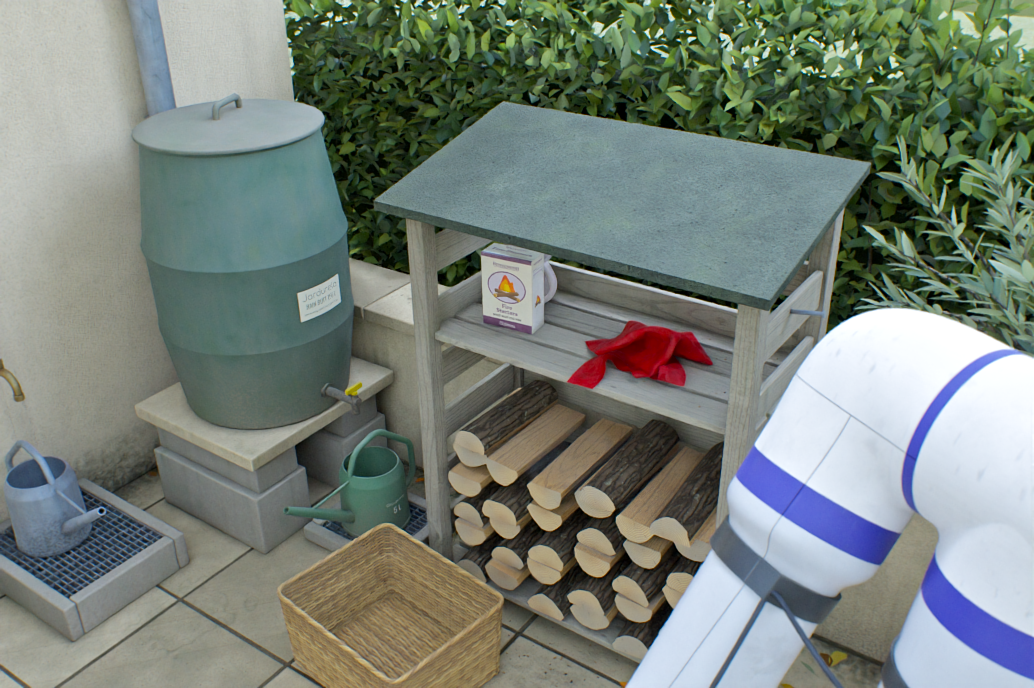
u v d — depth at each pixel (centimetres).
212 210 242.9
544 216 198.3
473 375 287.8
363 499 275.8
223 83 304.4
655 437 236.1
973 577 56.8
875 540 64.4
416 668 214.0
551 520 233.7
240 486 279.7
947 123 233.3
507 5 288.7
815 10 246.9
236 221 244.4
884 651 242.0
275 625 258.8
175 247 248.7
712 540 70.2
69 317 282.3
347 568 252.0
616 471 224.1
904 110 239.1
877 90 235.9
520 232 194.9
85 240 280.0
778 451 66.4
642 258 182.0
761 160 203.0
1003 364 59.0
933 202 139.7
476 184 212.3
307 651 237.6
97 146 275.4
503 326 232.3
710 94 254.5
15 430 277.8
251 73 312.1
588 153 215.8
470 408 255.9
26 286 269.1
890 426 61.0
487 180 212.9
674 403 201.9
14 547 273.6
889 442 61.1
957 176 240.8
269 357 261.5
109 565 267.1
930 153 237.1
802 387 66.8
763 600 65.3
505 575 250.7
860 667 242.6
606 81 276.1
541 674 242.5
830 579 65.3
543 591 246.7
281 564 279.7
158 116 260.9
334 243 263.1
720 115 249.8
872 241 253.8
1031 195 220.1
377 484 274.6
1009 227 140.6
